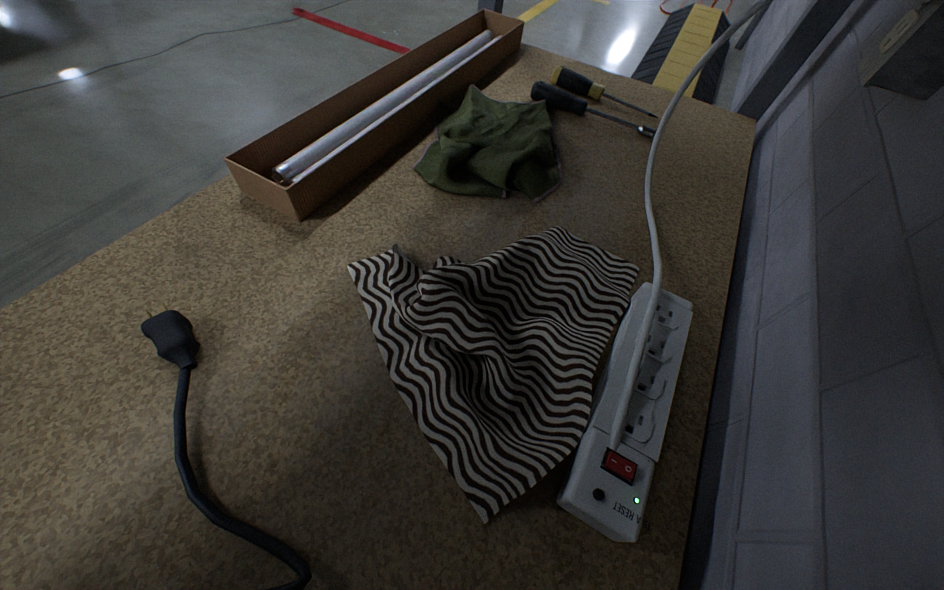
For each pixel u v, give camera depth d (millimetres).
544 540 268
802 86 614
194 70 990
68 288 355
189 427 292
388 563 253
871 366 232
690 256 454
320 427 300
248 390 313
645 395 303
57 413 290
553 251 402
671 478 301
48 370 308
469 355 347
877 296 255
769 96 652
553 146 566
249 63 1038
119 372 312
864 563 181
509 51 738
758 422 304
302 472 280
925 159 276
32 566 236
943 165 258
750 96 665
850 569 186
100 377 309
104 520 253
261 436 293
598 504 253
